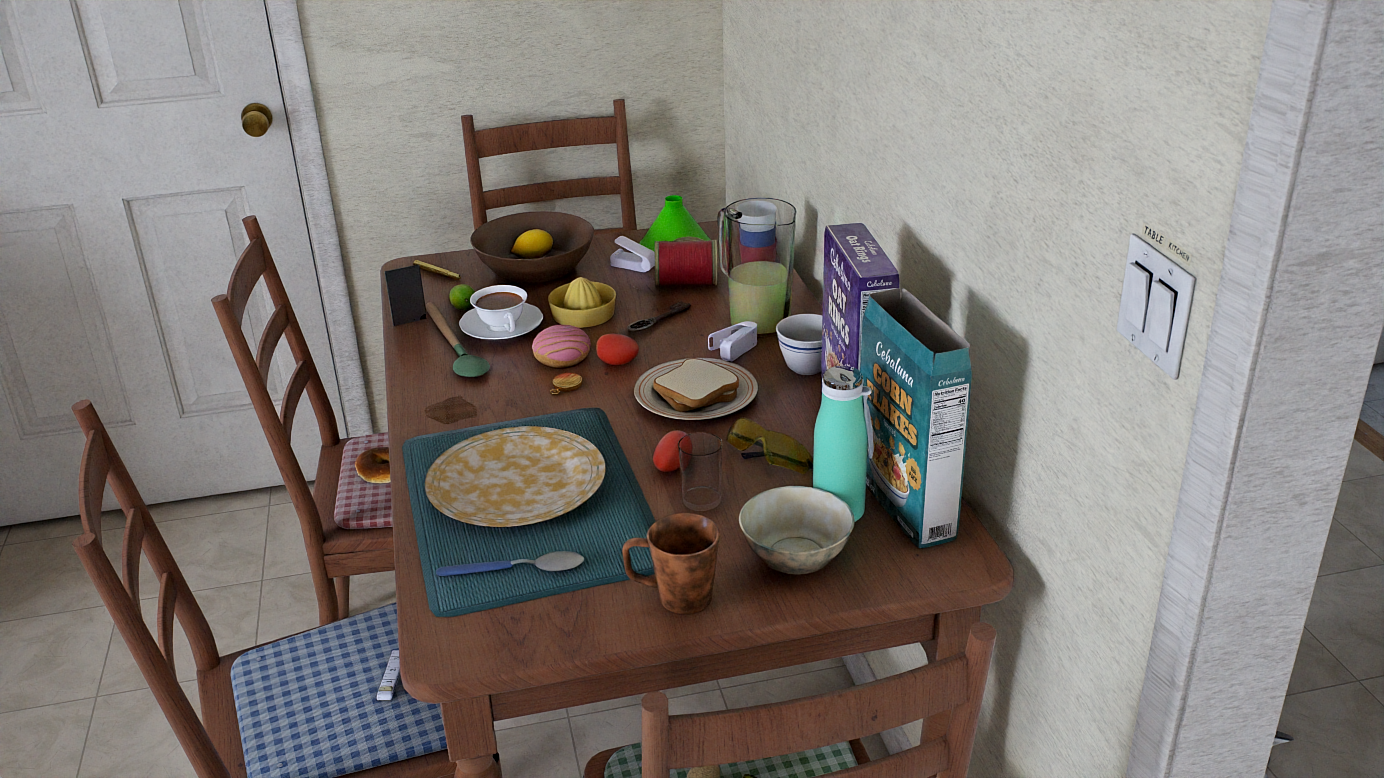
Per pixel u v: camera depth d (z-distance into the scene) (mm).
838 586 1643
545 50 2853
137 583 1725
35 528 3107
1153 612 1404
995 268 1678
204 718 1899
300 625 2764
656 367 2131
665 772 1267
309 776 1771
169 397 3037
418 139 2882
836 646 1684
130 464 3096
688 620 1593
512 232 2580
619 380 2129
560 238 2580
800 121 2434
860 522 1763
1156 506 1367
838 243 1873
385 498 2351
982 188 1683
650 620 1595
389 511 2315
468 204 2982
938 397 1595
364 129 2844
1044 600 1671
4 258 2798
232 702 1926
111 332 2930
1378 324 1169
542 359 2157
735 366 2127
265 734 1838
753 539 1630
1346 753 2365
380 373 3135
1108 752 1554
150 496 3149
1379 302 1156
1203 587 1289
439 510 1779
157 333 2956
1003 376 1700
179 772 2404
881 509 1788
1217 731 1395
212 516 3130
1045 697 1710
